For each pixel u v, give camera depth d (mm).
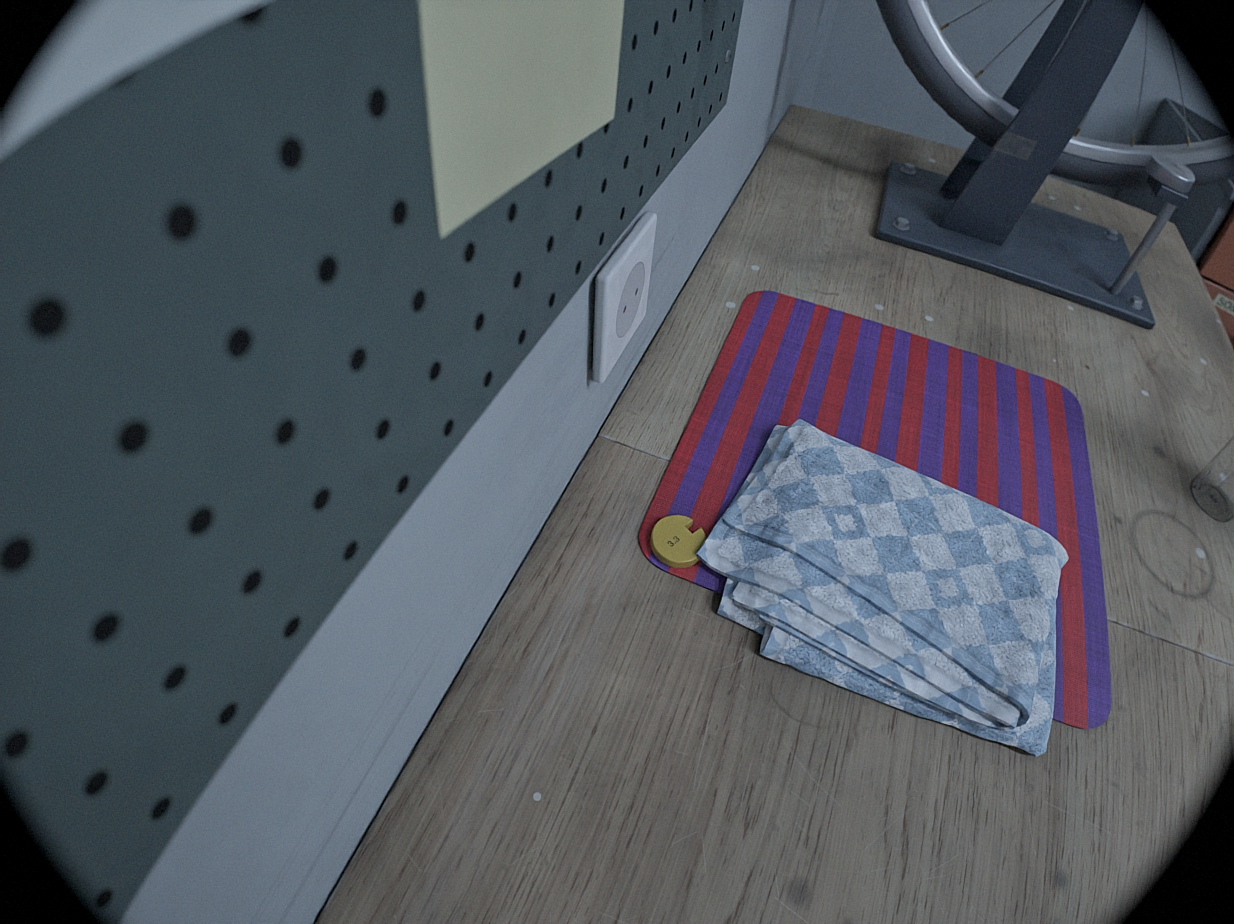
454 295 173
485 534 327
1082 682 361
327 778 244
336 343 134
